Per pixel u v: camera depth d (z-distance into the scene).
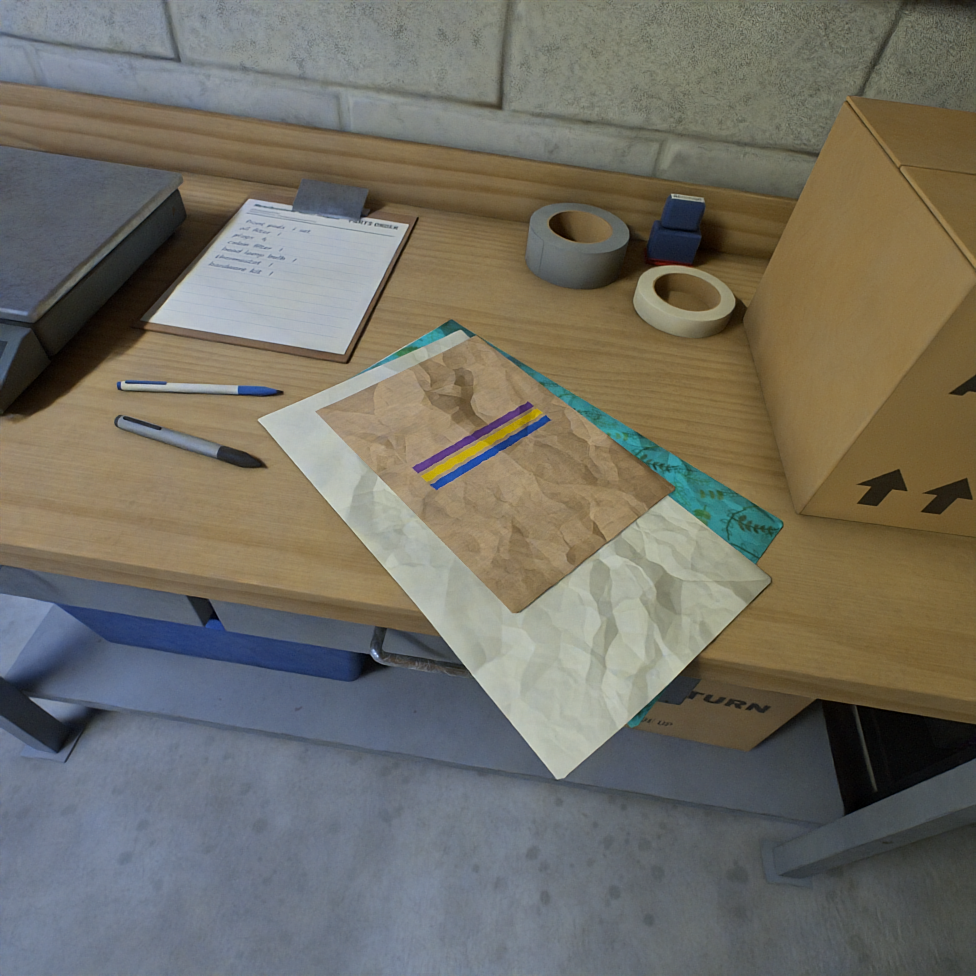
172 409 0.566
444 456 0.553
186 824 1.101
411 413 0.585
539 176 0.798
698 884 1.111
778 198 0.782
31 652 1.073
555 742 0.436
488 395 0.610
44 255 0.589
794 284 0.613
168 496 0.503
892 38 0.659
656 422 0.612
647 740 1.068
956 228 0.400
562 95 0.738
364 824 1.125
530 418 0.594
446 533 0.498
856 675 0.454
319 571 0.471
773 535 0.531
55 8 0.739
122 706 1.029
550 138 0.775
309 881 1.063
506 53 0.715
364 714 1.055
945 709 0.466
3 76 0.806
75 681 1.048
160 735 1.192
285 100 0.783
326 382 0.607
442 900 1.062
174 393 0.579
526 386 0.623
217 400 0.578
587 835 1.146
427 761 1.031
